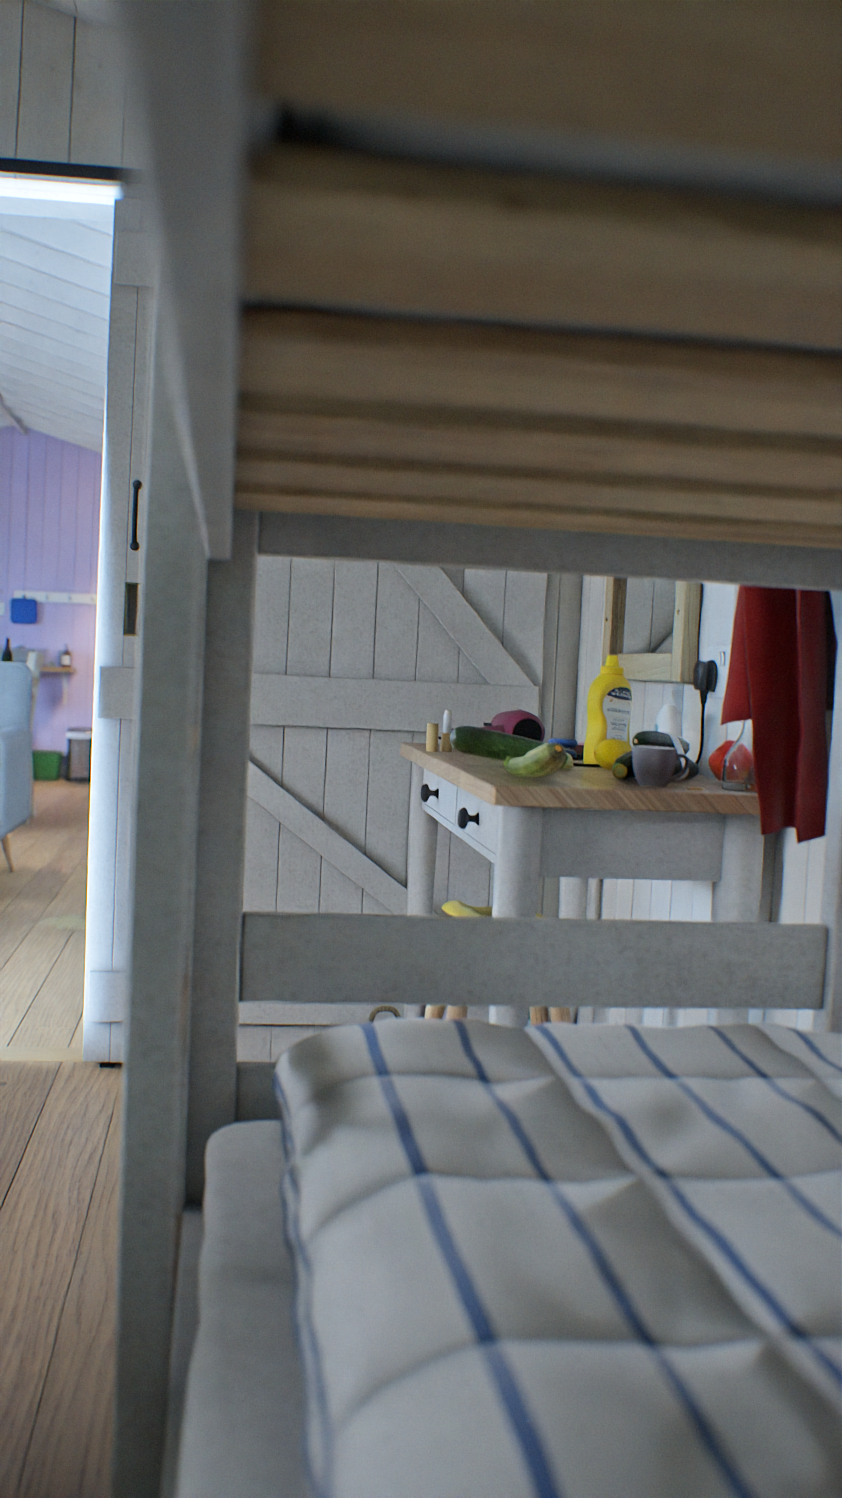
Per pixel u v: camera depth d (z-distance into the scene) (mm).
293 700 2979
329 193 467
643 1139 1093
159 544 1040
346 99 383
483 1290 798
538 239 501
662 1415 671
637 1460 630
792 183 478
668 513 1368
